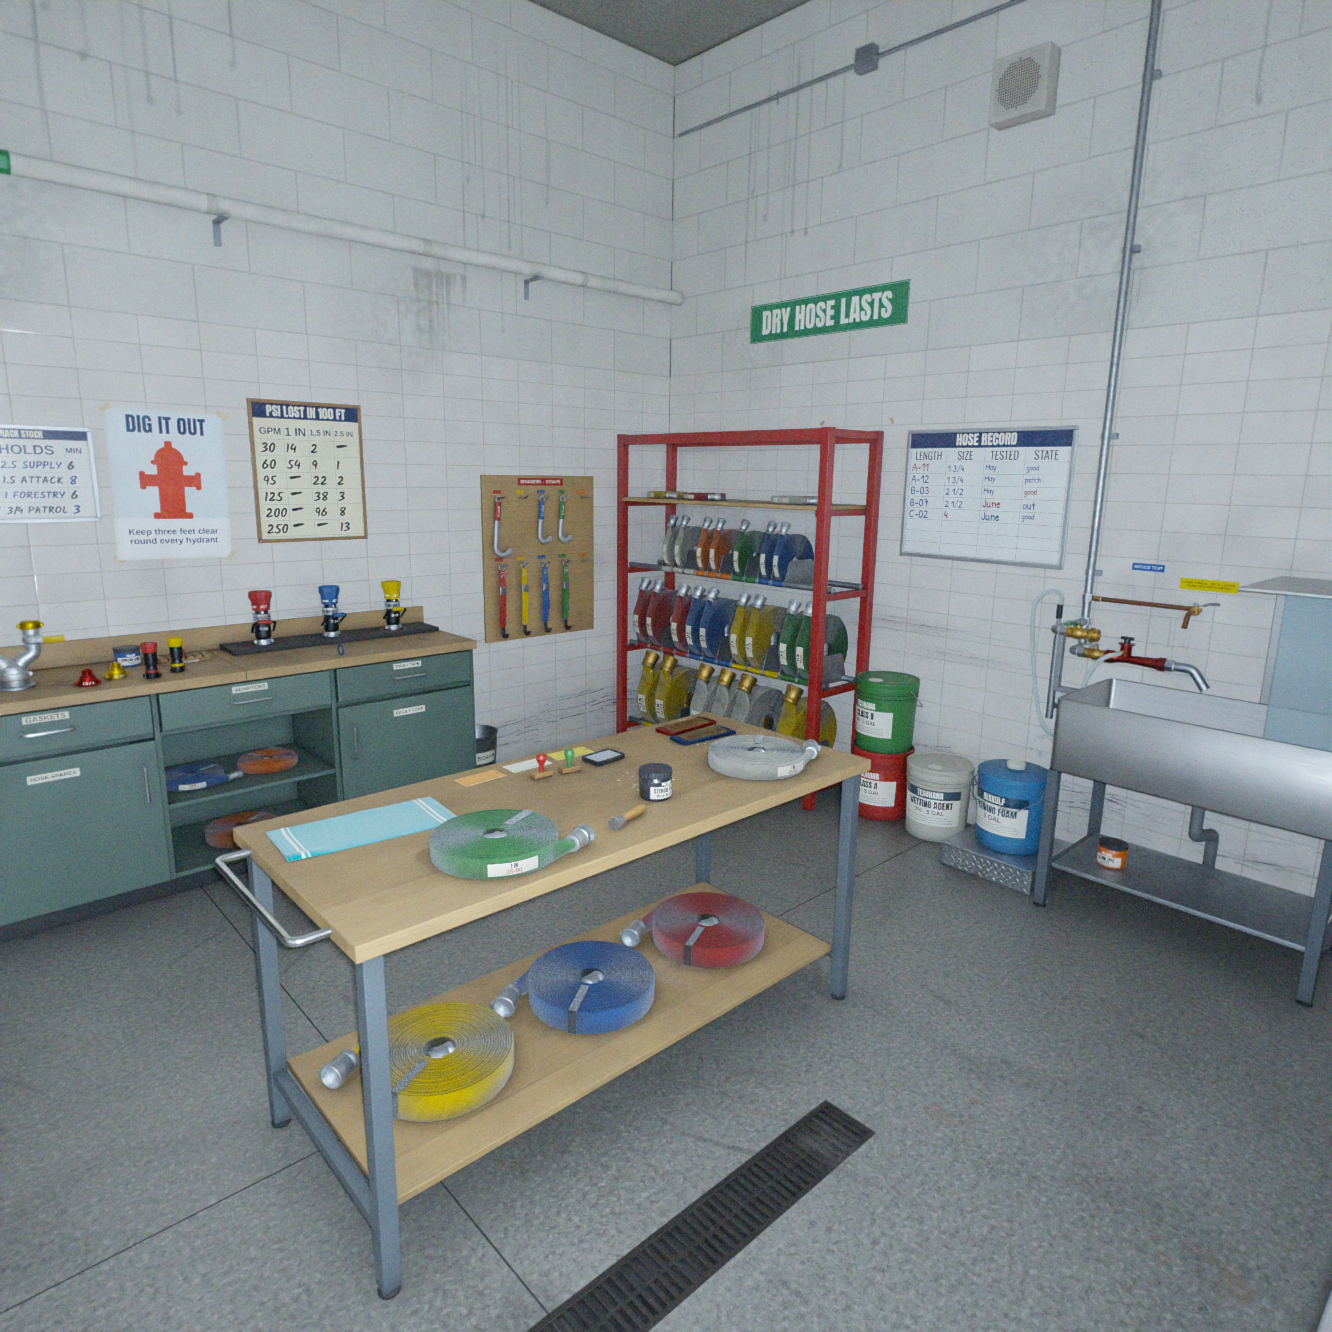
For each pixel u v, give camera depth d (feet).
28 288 10.291
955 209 12.548
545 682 16.421
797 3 13.961
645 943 8.921
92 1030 8.332
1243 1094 7.697
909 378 13.431
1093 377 11.455
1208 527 10.695
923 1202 6.498
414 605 14.332
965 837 12.321
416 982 9.193
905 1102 7.535
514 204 14.410
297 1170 6.706
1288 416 9.958
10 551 10.574
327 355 12.743
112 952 9.673
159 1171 6.677
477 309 14.257
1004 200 12.017
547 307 15.143
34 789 9.658
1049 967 9.657
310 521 12.922
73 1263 5.896
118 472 11.199
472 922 10.433
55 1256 5.947
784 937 9.078
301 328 12.440
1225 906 9.899
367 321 13.063
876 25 13.087
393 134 12.880
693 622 15.700
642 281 16.461
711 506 16.919
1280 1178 6.773
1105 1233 6.254
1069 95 11.233
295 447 12.606
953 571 13.301
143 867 10.549
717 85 15.480
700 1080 7.771
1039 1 11.354
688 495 15.400
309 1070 6.962
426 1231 6.186
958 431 12.899
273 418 12.338
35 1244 6.036
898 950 9.957
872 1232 6.233
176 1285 5.749
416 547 14.189
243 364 12.000
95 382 10.882
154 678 10.511
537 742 16.519
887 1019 8.686
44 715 9.609
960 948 10.019
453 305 13.964
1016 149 11.810
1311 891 10.390
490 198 14.092
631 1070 7.887
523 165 14.396
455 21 13.242
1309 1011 8.923
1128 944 10.161
